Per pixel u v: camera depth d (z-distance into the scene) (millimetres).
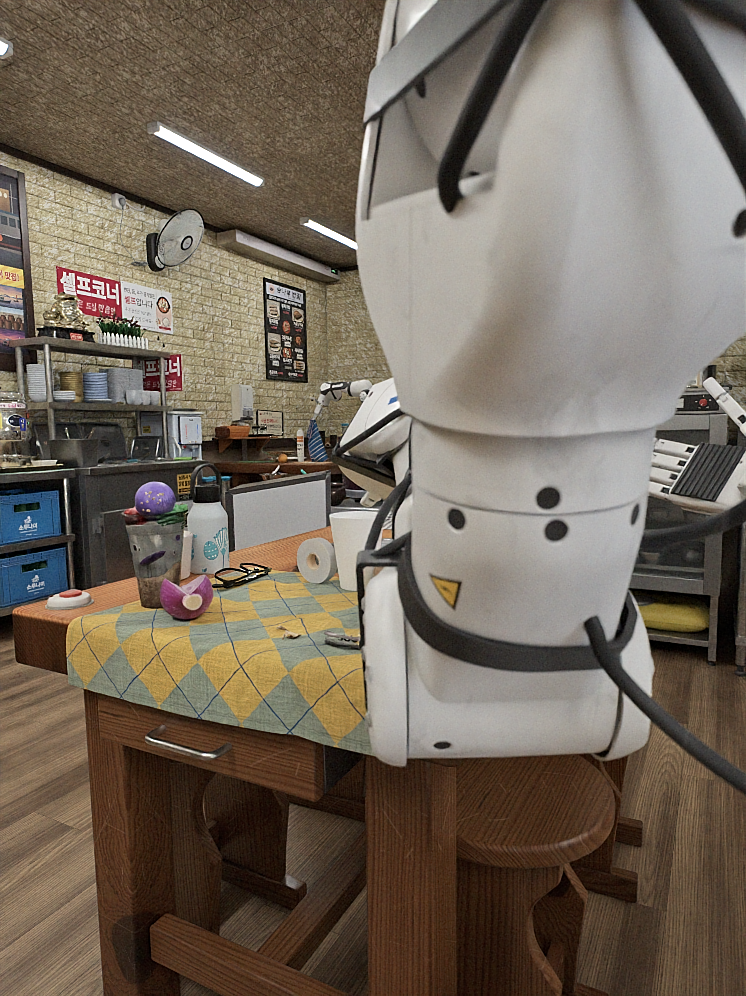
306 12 2518
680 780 1808
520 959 898
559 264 152
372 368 6456
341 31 2641
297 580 1133
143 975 1046
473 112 151
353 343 6526
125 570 3598
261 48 2751
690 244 160
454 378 192
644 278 161
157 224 4632
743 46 147
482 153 222
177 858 1202
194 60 2833
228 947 1006
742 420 759
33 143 3619
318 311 6503
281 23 2584
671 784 1789
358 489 3301
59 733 2146
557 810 924
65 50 2745
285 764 769
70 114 3296
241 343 5484
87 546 3437
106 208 4255
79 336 3754
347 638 776
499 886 901
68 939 1272
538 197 146
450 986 841
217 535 1193
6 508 3076
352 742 695
